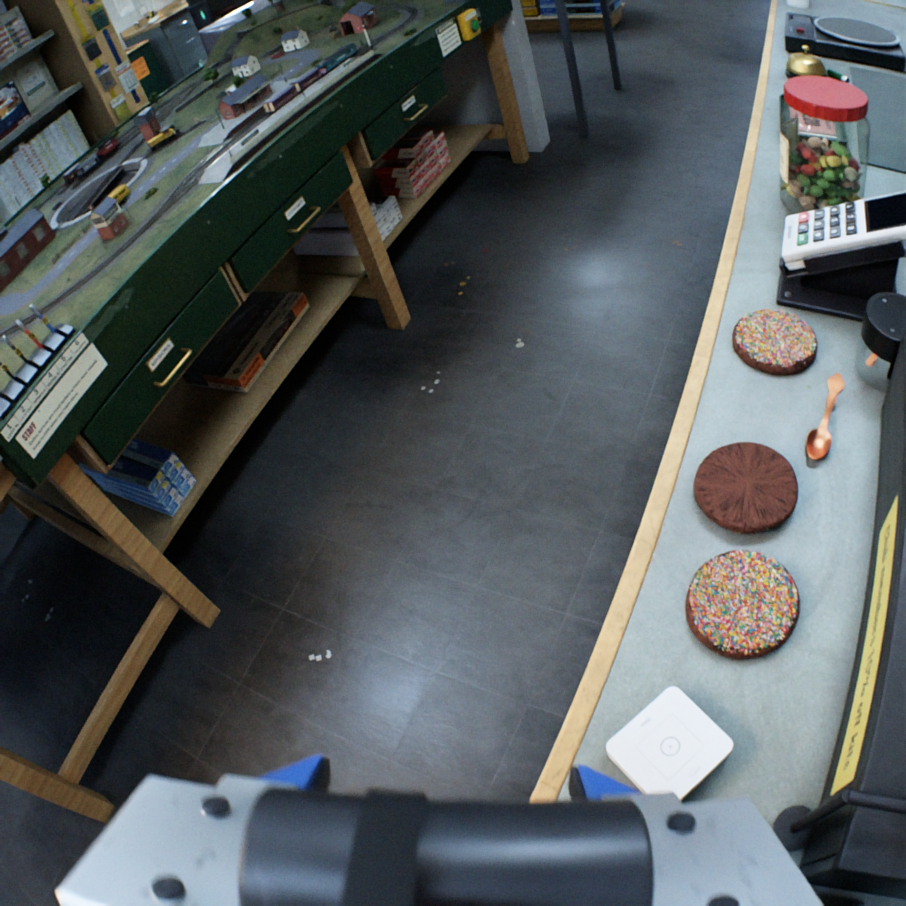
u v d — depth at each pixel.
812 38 1.021
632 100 3.025
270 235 1.520
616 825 0.098
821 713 0.392
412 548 1.688
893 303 0.513
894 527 0.381
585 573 1.530
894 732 0.284
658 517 0.525
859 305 0.599
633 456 1.697
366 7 2.046
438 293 2.313
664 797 0.139
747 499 0.498
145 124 1.801
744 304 0.648
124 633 1.728
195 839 0.106
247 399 1.897
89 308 1.192
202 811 0.115
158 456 1.648
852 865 0.248
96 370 1.173
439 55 1.937
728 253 0.704
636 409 1.789
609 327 2.009
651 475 1.649
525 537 1.630
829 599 0.441
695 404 0.585
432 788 1.296
